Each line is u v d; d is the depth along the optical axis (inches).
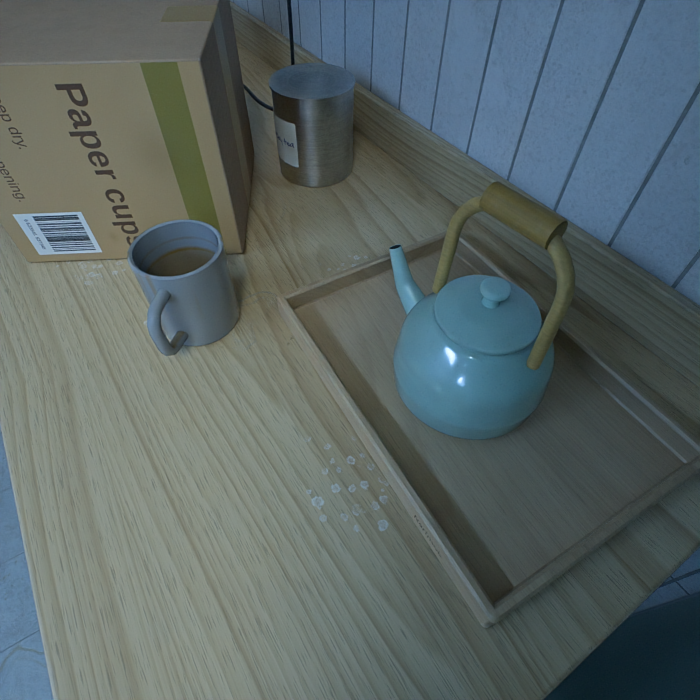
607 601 12.00
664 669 16.13
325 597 12.05
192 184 17.67
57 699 10.73
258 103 29.79
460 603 11.97
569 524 13.03
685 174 14.22
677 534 13.05
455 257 20.16
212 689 10.84
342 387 14.97
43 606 11.91
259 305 18.61
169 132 16.06
